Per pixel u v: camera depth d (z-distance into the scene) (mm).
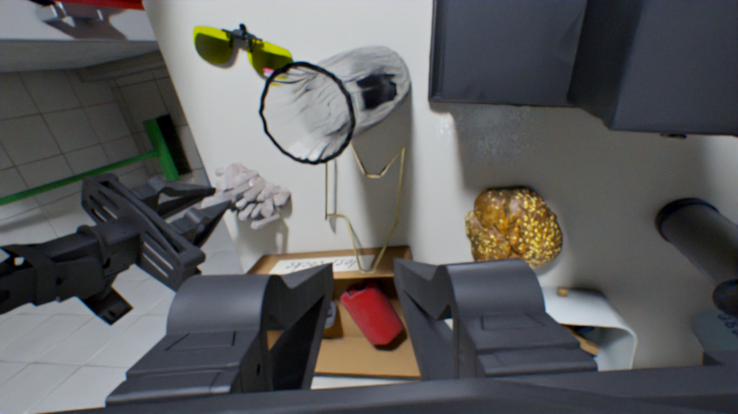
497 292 76
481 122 405
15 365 817
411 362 512
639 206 404
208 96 470
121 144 1593
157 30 449
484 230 426
